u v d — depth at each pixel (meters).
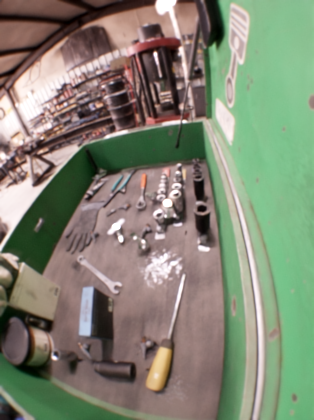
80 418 0.105
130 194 0.608
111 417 0.136
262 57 0.115
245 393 0.081
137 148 0.677
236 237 0.207
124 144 0.668
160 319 0.297
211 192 0.520
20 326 0.236
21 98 4.116
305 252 0.101
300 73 0.070
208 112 0.537
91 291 0.278
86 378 0.219
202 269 0.354
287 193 0.132
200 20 0.242
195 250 0.392
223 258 0.320
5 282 0.223
